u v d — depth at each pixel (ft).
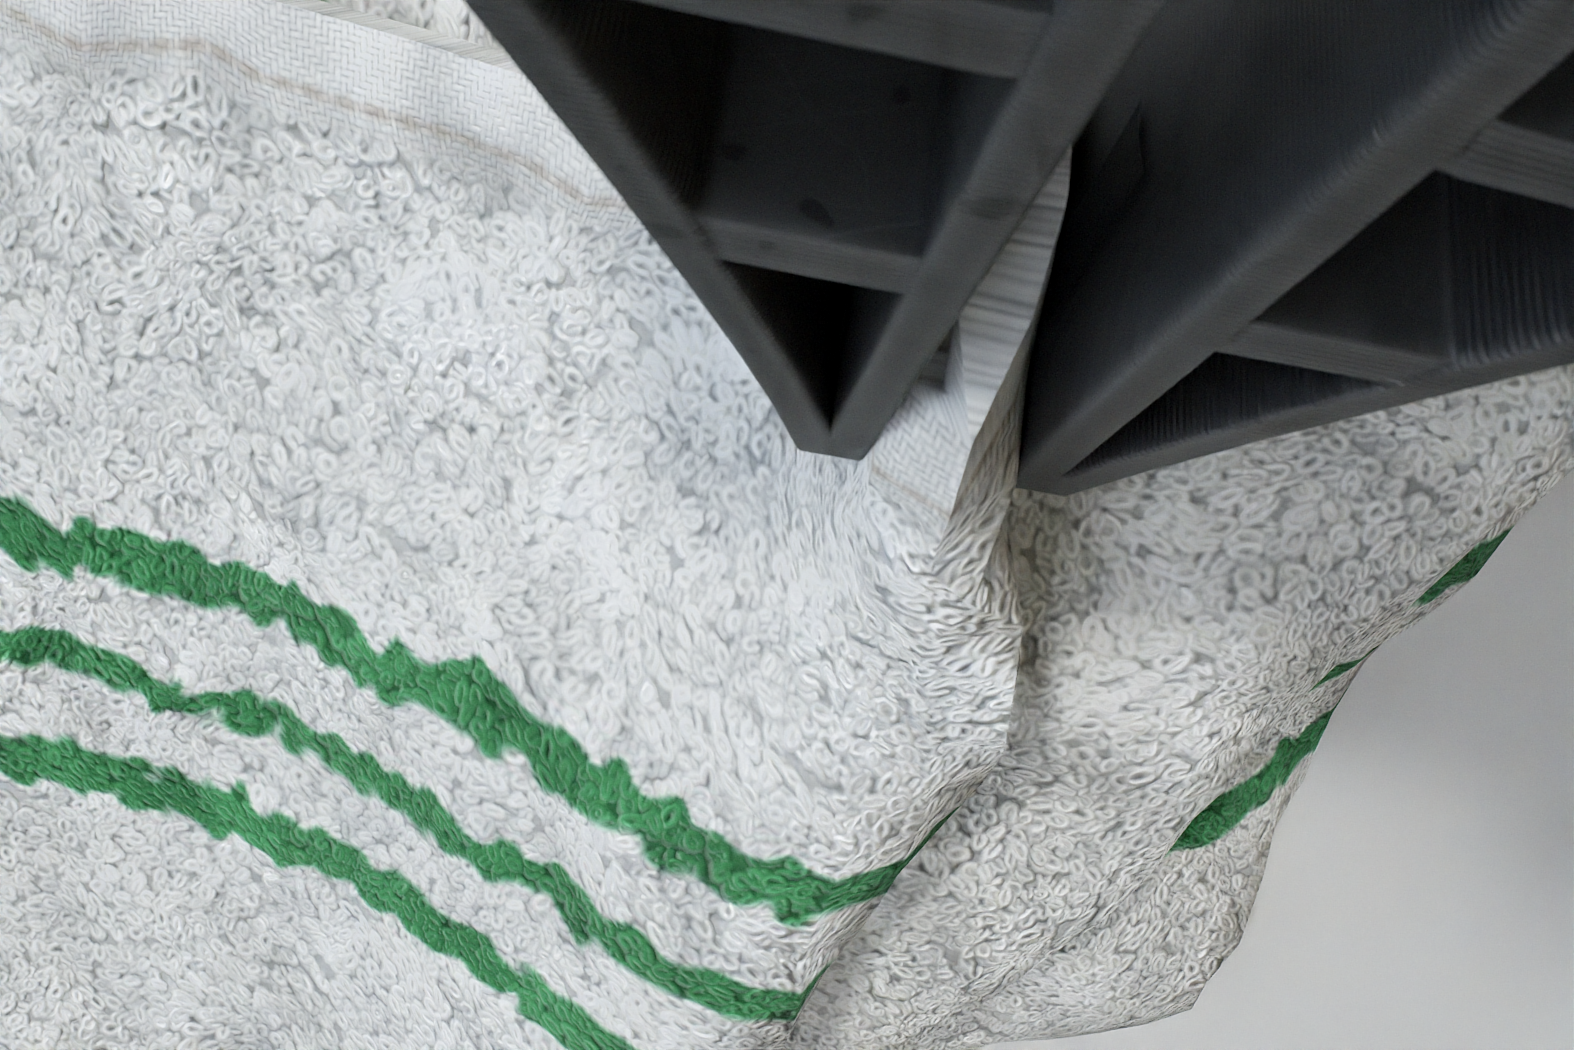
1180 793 0.374
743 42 0.174
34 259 0.364
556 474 0.339
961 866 0.383
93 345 0.372
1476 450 0.334
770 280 0.194
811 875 0.322
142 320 0.366
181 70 0.336
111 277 0.363
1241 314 0.170
